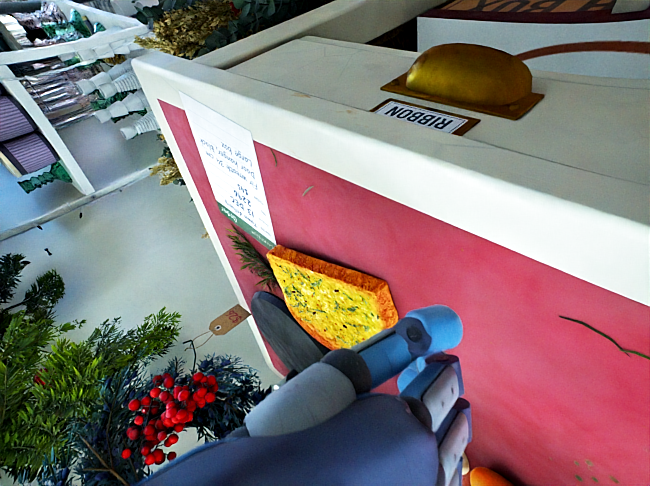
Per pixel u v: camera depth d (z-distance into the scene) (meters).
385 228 0.241
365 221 0.252
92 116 1.784
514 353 0.222
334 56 0.371
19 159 1.014
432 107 0.271
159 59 0.371
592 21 0.403
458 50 0.271
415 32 0.968
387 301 0.277
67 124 1.737
